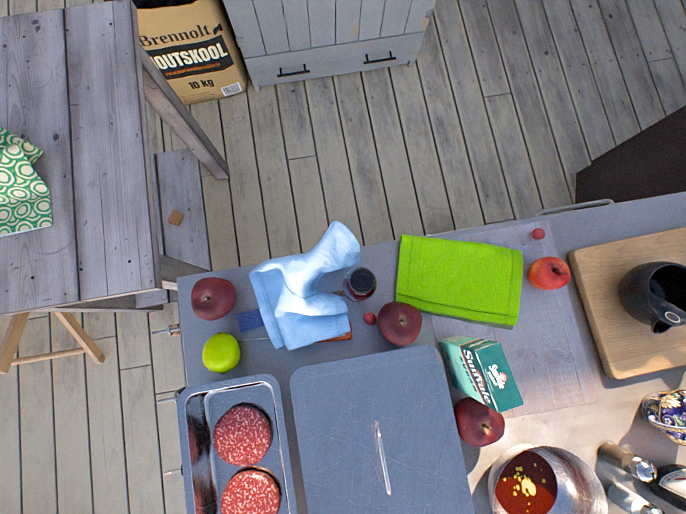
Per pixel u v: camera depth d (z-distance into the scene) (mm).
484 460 625
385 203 1617
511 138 1670
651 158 1231
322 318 649
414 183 1635
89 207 729
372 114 1689
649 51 1747
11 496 1414
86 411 1468
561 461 594
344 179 1635
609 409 639
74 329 1354
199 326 661
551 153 1658
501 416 558
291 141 1665
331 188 1628
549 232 691
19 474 1428
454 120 1684
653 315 572
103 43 791
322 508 551
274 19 1299
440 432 570
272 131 1672
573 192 1628
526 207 1615
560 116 1689
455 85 1715
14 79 777
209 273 677
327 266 605
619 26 1770
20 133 756
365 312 666
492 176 1640
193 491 558
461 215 1608
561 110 1694
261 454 608
